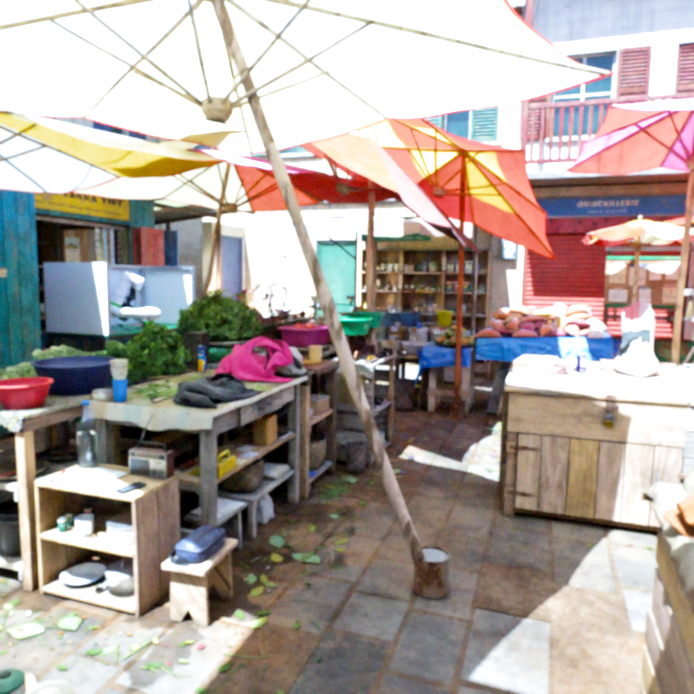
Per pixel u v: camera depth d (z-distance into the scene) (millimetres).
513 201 5226
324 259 10706
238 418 2820
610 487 3183
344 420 4242
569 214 9194
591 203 9074
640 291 8158
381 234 6716
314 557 2857
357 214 10349
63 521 2478
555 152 9189
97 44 2320
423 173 5433
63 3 2007
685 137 4377
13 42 2206
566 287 9442
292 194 2266
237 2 2234
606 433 3161
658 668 1603
